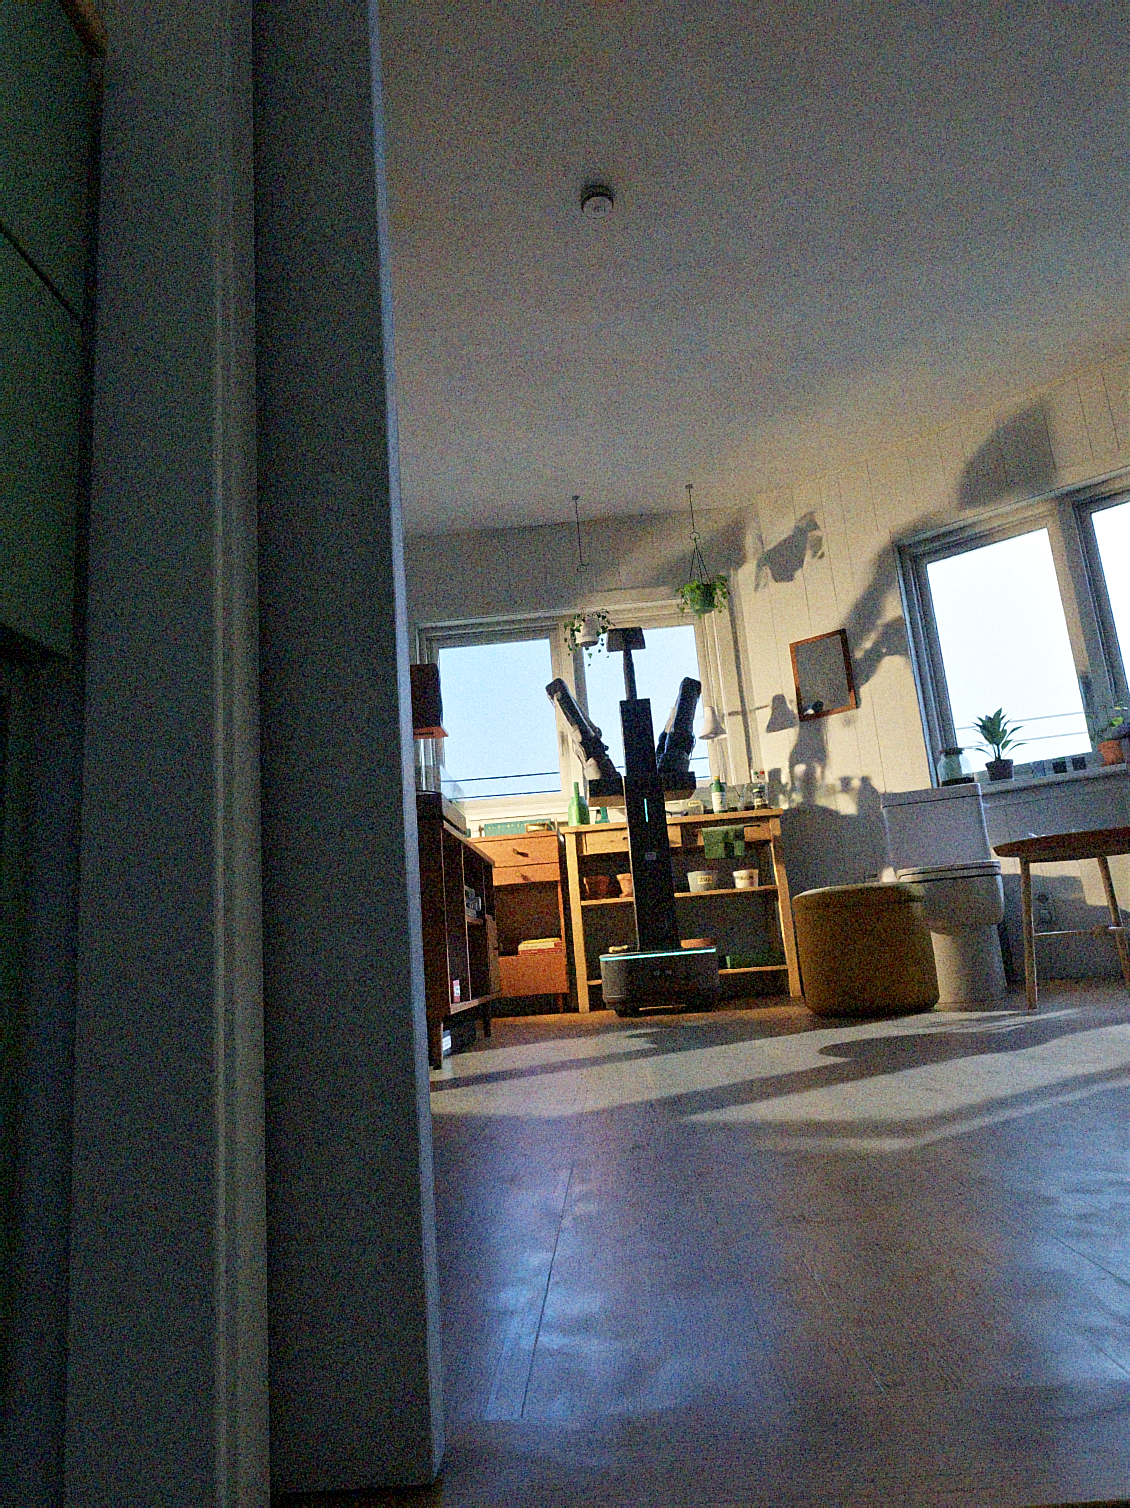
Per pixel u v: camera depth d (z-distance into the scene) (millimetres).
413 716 3449
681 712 4286
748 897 4796
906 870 3209
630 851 3851
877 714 4587
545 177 2926
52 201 479
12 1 458
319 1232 463
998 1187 887
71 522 471
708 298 3533
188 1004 438
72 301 491
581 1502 421
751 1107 1434
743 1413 490
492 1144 1306
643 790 3901
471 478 4696
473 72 2562
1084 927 3935
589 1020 3726
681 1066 2011
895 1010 2829
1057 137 2930
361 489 544
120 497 495
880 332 3814
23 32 466
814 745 4768
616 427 4347
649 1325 626
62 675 485
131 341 514
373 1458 441
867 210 3165
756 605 5066
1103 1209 794
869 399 4286
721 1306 649
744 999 4299
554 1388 545
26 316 447
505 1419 504
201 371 508
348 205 585
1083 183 3122
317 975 488
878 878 4490
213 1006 438
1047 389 4266
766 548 5069
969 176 3055
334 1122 473
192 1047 434
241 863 465
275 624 530
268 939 494
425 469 4577
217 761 463
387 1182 466
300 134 598
